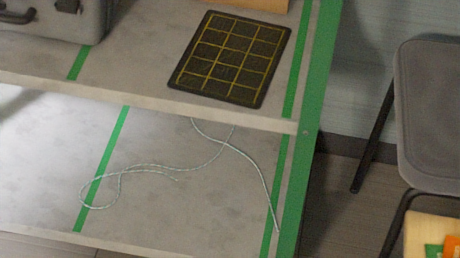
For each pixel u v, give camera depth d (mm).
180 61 1775
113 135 2216
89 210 2031
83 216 2017
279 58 1809
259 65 1787
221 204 2077
